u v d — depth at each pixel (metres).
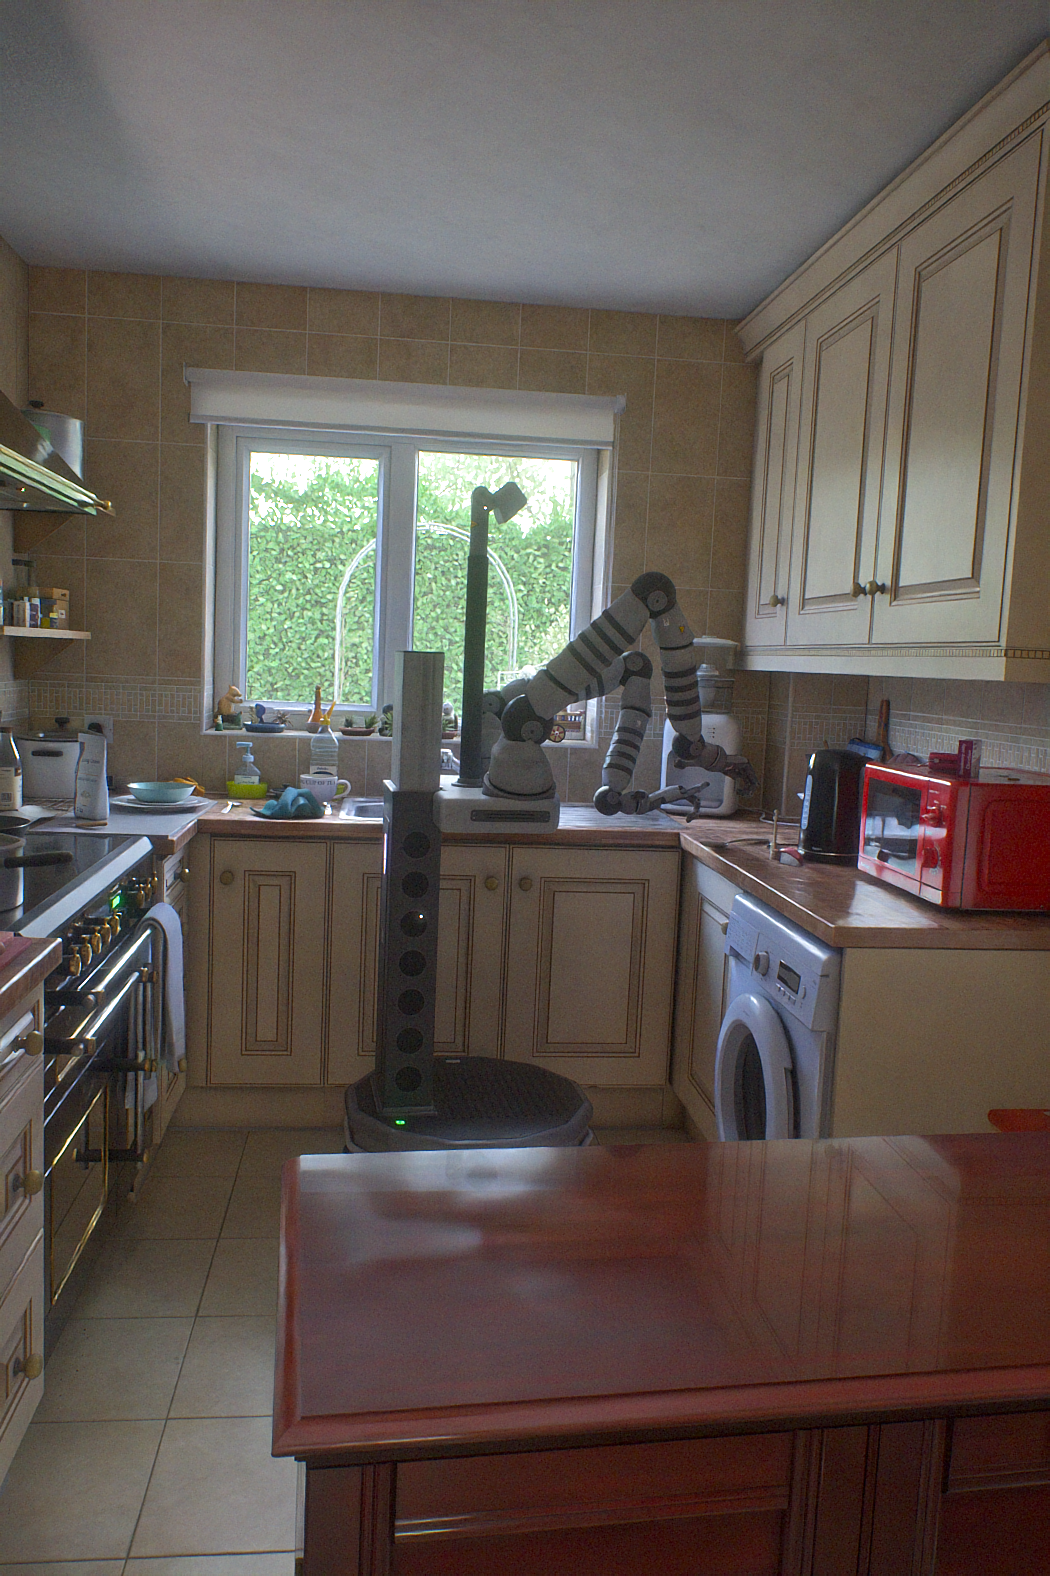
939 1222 1.036
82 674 3.711
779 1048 2.399
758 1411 0.775
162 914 2.601
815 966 2.273
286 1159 3.236
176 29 2.161
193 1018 3.307
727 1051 2.711
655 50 2.162
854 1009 2.230
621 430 3.807
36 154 2.748
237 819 3.233
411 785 2.830
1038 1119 2.127
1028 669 2.166
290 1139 3.370
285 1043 3.352
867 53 2.140
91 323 3.599
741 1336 0.846
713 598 3.901
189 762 3.775
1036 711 2.793
